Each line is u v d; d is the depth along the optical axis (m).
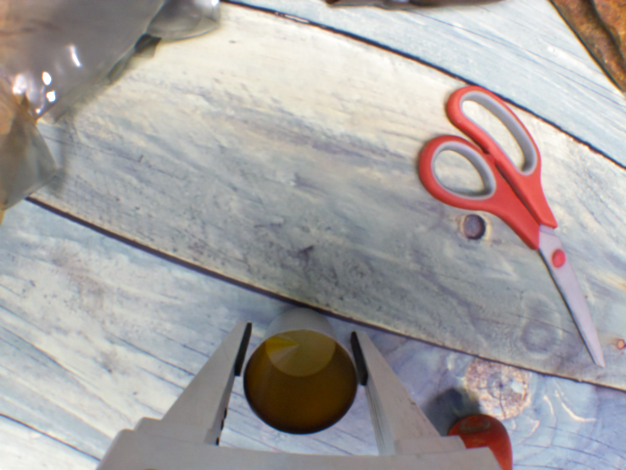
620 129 0.206
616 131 0.205
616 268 0.199
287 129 0.189
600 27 0.187
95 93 0.183
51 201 0.177
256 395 0.126
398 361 0.185
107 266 0.178
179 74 0.187
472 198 0.182
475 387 0.187
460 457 0.057
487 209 0.184
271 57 0.191
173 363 0.177
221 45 0.189
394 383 0.108
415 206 0.191
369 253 0.188
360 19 0.196
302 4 0.194
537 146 0.187
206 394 0.090
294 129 0.189
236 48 0.190
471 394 0.187
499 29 0.203
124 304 0.177
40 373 0.170
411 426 0.086
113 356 0.175
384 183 0.191
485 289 0.191
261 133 0.188
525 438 0.188
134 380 0.175
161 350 0.177
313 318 0.150
